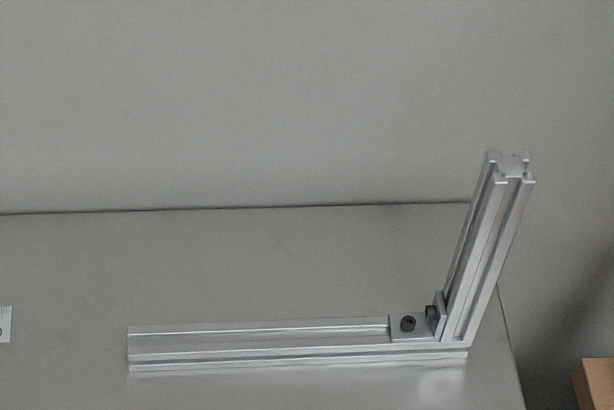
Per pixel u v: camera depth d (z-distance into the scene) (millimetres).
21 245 643
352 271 645
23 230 649
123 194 654
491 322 629
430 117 617
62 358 597
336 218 669
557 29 566
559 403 959
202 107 595
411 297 636
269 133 618
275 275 640
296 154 636
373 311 629
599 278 783
